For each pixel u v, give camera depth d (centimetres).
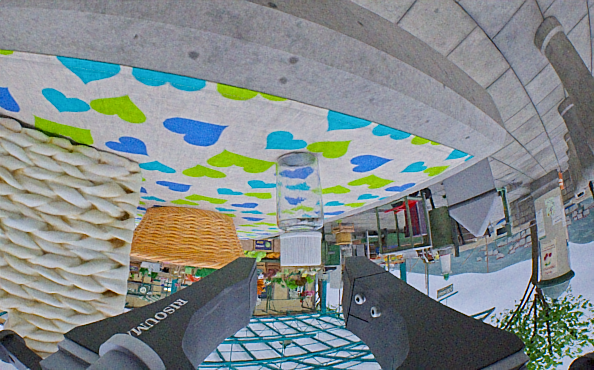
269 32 9.9
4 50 11.2
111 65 12.0
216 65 11.5
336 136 15.6
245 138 17.1
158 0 9.3
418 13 72.2
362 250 747.7
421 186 23.3
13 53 11.4
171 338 5.7
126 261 18.6
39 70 12.6
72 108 15.9
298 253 14.6
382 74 10.7
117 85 13.4
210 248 33.8
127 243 19.5
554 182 149.2
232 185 26.3
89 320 14.7
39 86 13.9
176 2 9.4
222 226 37.5
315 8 10.6
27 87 14.1
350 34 10.2
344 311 8.0
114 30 10.1
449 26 70.8
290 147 17.6
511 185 232.5
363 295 6.8
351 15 11.4
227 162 21.0
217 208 36.7
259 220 42.9
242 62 11.1
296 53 10.2
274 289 1226.7
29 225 15.3
